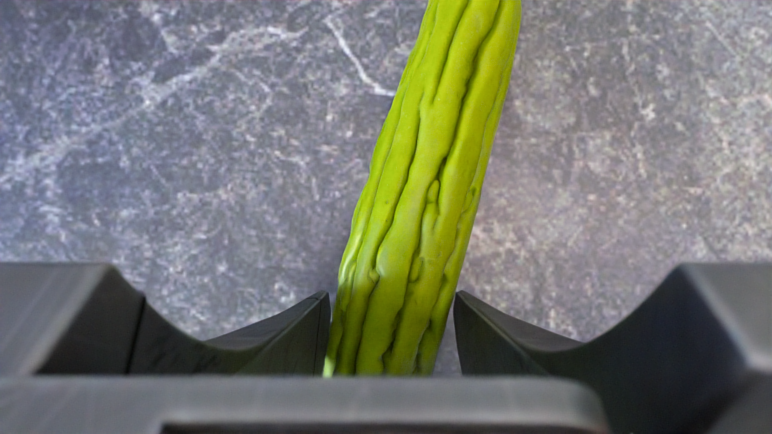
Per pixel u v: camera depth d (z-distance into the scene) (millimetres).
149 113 169
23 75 169
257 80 170
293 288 168
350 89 170
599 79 171
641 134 171
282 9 171
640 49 172
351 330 135
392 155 136
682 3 172
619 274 170
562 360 67
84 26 170
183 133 169
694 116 171
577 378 62
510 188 170
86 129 169
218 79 170
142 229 168
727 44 172
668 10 172
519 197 170
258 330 97
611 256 170
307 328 118
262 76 170
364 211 139
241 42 170
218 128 169
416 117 135
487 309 118
